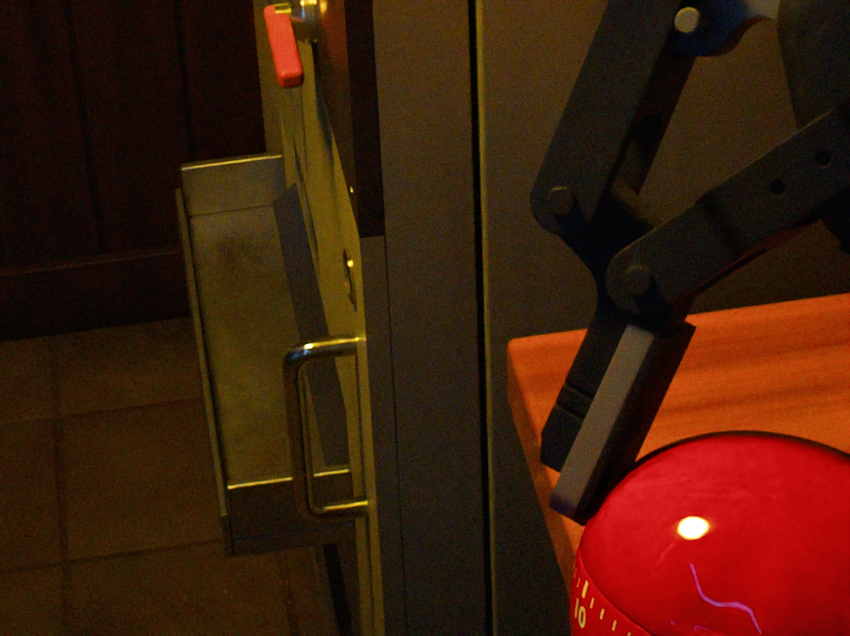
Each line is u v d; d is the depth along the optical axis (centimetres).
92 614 200.6
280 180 159.9
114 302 232.8
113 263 230.0
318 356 116.2
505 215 107.0
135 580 203.7
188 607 200.5
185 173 158.5
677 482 36.4
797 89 37.0
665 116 39.7
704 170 107.1
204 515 210.2
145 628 198.7
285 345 147.9
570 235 38.9
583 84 38.3
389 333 110.2
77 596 202.5
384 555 118.4
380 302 109.1
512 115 103.9
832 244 110.7
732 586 34.6
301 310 149.7
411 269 108.2
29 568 206.1
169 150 224.9
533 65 102.5
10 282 229.6
